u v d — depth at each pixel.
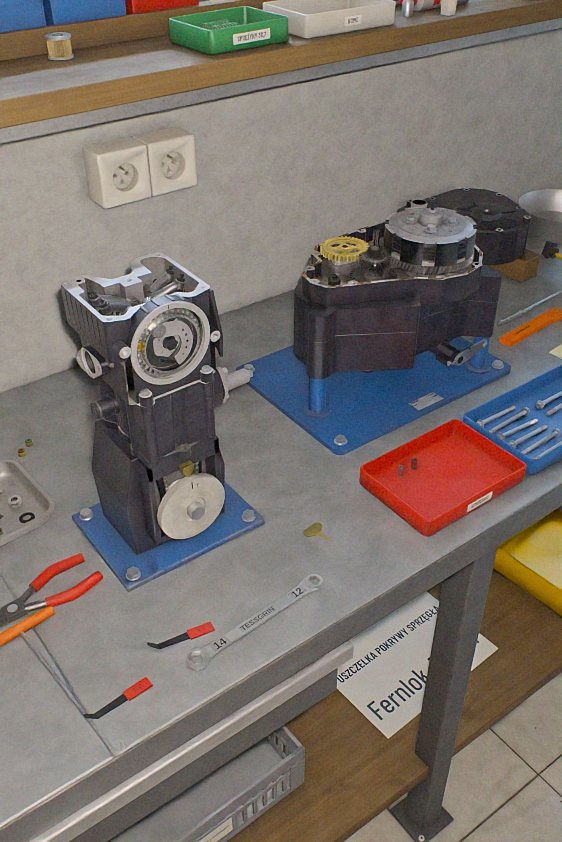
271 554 0.976
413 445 1.111
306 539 0.996
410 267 1.125
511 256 1.487
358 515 1.029
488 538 1.020
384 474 1.087
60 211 1.161
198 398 0.869
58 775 0.755
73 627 0.891
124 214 1.224
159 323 0.792
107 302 0.805
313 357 1.129
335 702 1.592
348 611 0.907
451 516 1.002
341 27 1.128
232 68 1.036
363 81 1.371
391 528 1.010
